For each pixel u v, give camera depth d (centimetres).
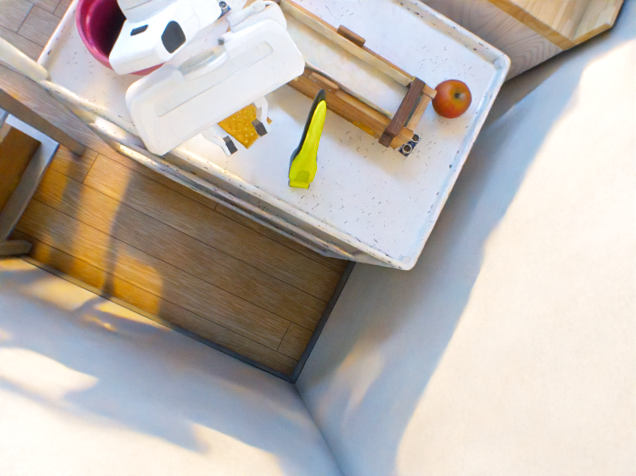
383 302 126.5
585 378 56.4
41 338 93.2
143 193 161.3
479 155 115.8
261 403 122.7
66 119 156.9
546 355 64.2
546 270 72.7
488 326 79.4
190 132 58.5
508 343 72.6
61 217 156.7
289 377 167.8
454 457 71.0
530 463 57.6
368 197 94.1
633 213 61.9
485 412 69.7
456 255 102.0
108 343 110.6
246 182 88.0
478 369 76.2
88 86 85.1
